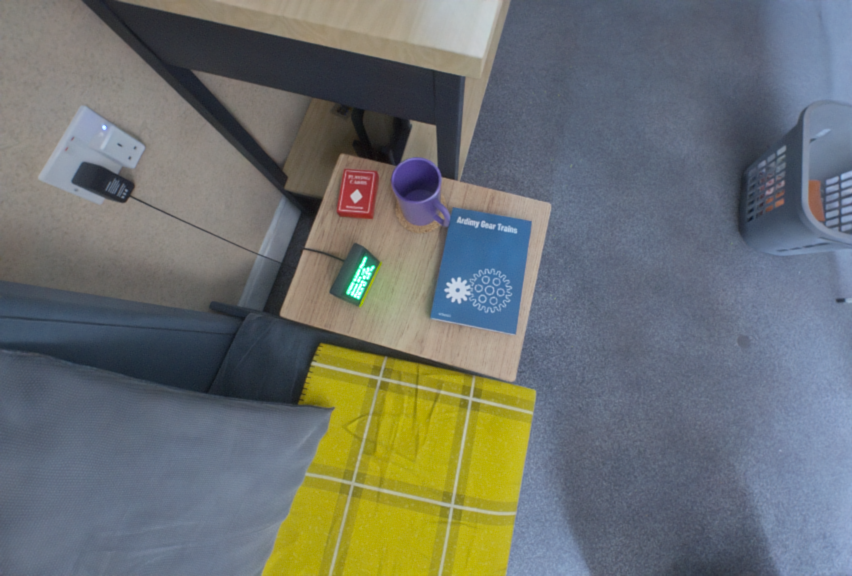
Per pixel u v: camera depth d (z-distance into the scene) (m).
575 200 1.180
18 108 0.442
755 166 1.132
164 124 0.638
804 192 0.897
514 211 0.570
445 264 0.527
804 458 0.983
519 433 0.621
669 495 0.965
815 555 0.927
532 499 0.966
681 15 1.364
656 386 1.034
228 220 0.865
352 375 0.627
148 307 0.570
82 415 0.350
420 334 0.524
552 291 1.106
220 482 0.423
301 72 0.482
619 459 0.988
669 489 0.968
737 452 0.989
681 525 0.947
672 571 0.922
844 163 1.063
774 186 1.023
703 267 1.119
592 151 1.224
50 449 0.325
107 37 0.517
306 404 0.596
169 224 0.703
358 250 0.479
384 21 0.364
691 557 0.929
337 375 0.619
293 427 0.503
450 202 0.575
